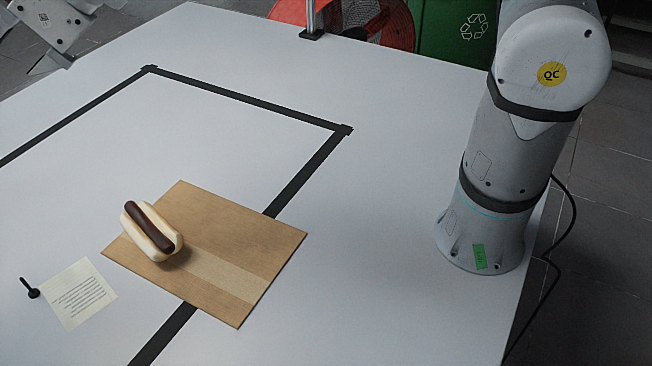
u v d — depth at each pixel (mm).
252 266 726
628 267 1568
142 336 641
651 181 1891
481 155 595
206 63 1222
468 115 1030
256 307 675
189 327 652
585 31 436
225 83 1144
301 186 865
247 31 1365
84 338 638
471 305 673
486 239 676
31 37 3009
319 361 613
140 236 720
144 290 698
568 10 439
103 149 956
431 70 1181
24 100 1106
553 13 438
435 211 814
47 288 700
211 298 683
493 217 641
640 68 2606
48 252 753
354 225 792
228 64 1216
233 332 646
